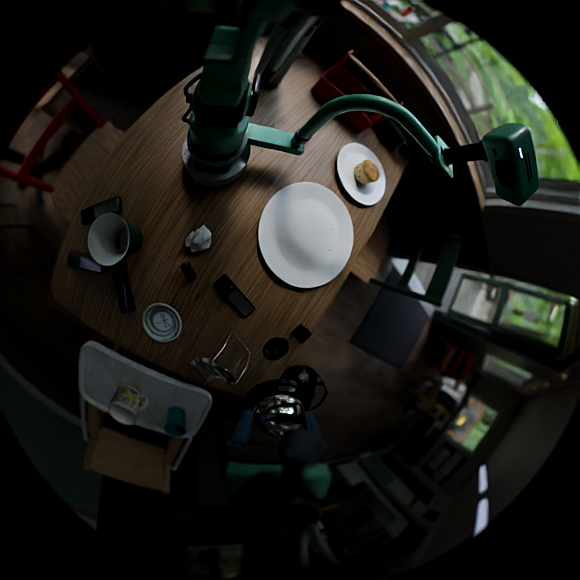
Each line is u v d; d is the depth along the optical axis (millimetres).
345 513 1850
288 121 378
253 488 70
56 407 630
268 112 354
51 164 434
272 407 177
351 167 466
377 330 1802
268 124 364
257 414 181
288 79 338
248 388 504
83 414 293
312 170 435
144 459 419
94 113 260
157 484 348
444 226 832
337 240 498
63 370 718
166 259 357
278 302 480
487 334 1484
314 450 70
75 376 775
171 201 334
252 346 479
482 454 1645
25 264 478
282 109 363
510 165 82
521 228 403
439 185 634
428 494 1635
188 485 537
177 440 466
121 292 314
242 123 212
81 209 243
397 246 1402
